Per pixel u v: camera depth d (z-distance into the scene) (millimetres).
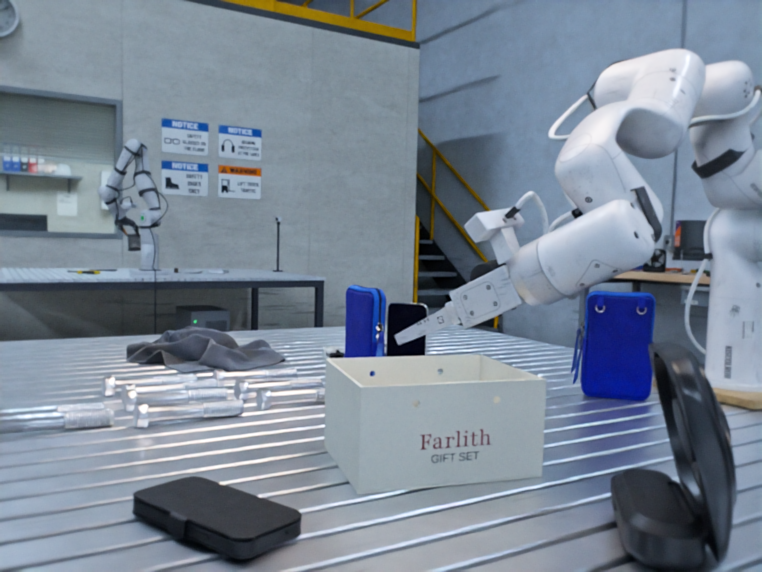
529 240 6410
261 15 5206
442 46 7603
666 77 834
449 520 593
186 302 5075
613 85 908
